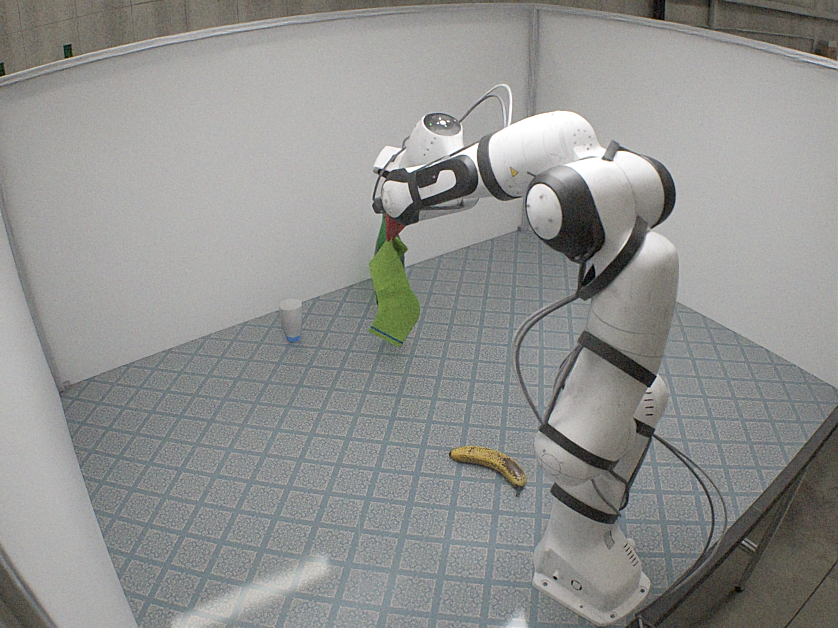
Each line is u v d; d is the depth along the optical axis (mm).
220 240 1644
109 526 1132
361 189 1842
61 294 1427
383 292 1492
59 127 1256
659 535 1103
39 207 1304
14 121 1180
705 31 1426
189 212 1556
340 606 1001
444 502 1207
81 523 838
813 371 1499
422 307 1847
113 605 755
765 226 1509
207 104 1458
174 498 1209
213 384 1543
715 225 1648
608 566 954
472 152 909
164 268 1578
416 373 1573
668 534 1103
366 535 1139
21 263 1311
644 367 775
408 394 1502
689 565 1034
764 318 1598
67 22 1746
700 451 1292
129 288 1539
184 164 1491
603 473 926
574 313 1804
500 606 995
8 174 1223
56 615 384
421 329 1746
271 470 1286
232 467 1292
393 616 984
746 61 1380
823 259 1385
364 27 1610
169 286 1608
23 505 450
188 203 1543
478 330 1736
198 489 1234
